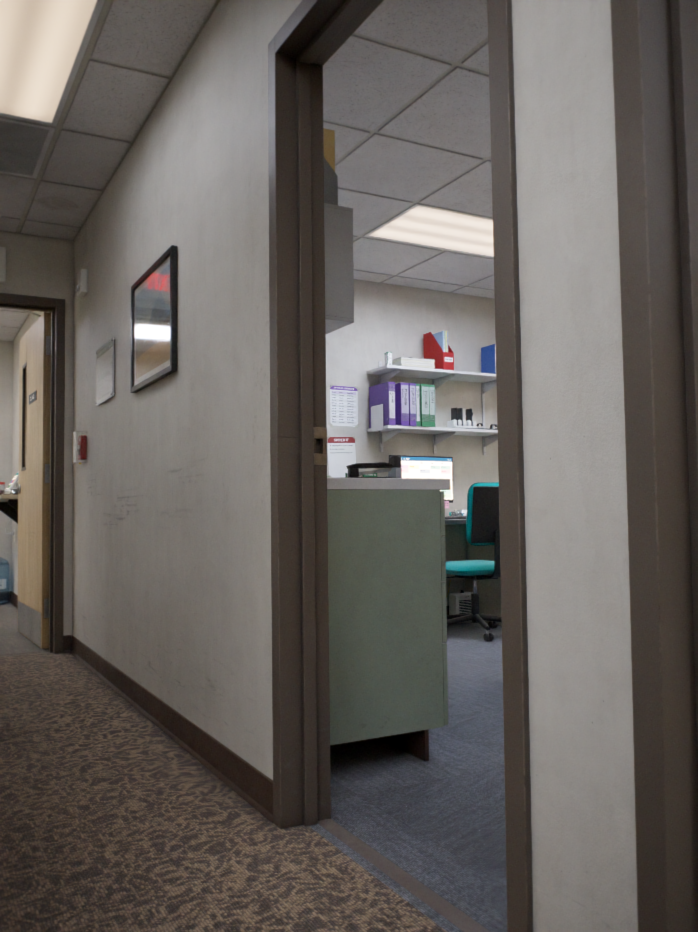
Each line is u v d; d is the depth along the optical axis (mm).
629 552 1091
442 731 2993
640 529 1075
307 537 2144
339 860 1894
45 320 4963
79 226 4671
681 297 1095
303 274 2178
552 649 1235
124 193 3774
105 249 4124
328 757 2157
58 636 4758
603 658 1144
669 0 1117
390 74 3080
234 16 2507
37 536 5018
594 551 1163
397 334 5978
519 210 1316
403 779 2463
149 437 3314
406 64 3011
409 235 4912
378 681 2571
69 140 3586
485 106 3332
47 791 2386
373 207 4440
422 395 5683
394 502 2632
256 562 2283
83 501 4541
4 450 7674
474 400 6276
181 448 2924
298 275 2183
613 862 1121
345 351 5767
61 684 3892
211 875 1822
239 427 2415
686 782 1053
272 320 2176
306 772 2108
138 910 1662
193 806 2255
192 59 2881
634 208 1090
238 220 2448
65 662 4469
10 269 4748
